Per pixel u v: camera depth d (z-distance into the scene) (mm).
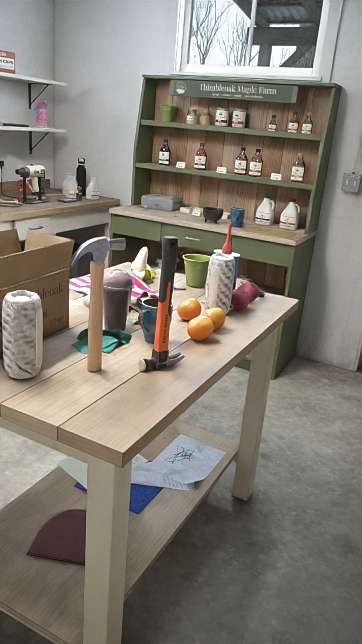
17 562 1542
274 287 3648
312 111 3220
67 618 1384
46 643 1547
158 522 1745
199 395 1267
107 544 1145
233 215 3212
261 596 1767
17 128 3510
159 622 1643
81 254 1160
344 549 2002
